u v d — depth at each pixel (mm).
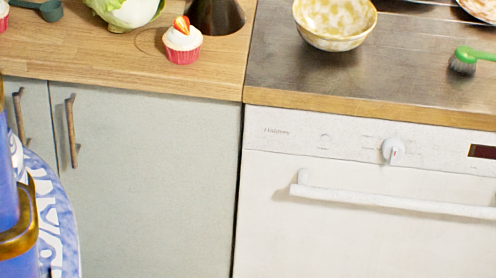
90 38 1604
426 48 1643
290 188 1653
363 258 1842
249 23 1663
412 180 1676
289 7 1707
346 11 1663
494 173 1637
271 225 1801
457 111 1531
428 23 1697
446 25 1696
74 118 1686
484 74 1600
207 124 1662
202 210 1825
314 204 1747
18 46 1576
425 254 1814
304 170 1678
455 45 1654
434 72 1595
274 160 1677
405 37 1662
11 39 1588
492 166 1626
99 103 1653
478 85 1577
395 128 1587
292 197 1740
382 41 1649
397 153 1596
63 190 1526
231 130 1666
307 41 1588
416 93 1551
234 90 1549
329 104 1549
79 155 1752
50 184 1520
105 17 1551
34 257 1232
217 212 1824
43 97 1657
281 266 1886
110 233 1904
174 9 1680
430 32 1678
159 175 1768
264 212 1777
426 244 1793
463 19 1713
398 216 1746
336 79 1565
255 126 1617
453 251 1799
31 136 1730
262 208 1770
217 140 1687
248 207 1772
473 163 1625
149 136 1698
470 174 1646
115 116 1672
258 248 1854
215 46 1609
